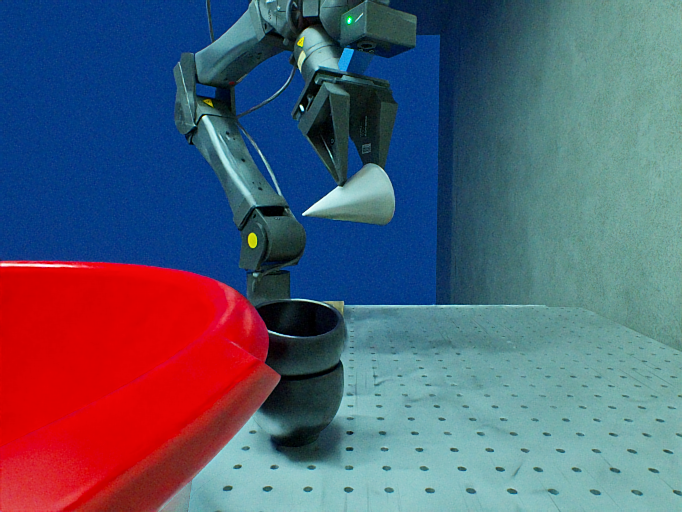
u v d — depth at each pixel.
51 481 0.068
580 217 1.156
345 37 0.494
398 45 0.495
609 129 1.024
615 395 0.444
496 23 1.820
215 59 0.708
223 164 0.713
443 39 3.763
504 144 1.730
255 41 0.646
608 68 1.027
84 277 0.306
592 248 1.098
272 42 0.644
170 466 0.082
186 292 0.242
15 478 0.067
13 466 0.069
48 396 0.309
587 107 1.119
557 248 1.286
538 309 0.806
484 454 0.341
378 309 0.814
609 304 1.027
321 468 0.324
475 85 2.133
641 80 0.910
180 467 0.084
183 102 0.764
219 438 0.097
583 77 1.138
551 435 0.369
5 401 0.312
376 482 0.308
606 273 1.038
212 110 0.760
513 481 0.308
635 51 0.929
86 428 0.081
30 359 0.313
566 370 0.512
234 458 0.338
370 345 0.606
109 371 0.293
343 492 0.297
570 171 1.208
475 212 2.141
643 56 0.904
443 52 3.765
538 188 1.416
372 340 0.629
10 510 0.062
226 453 0.345
